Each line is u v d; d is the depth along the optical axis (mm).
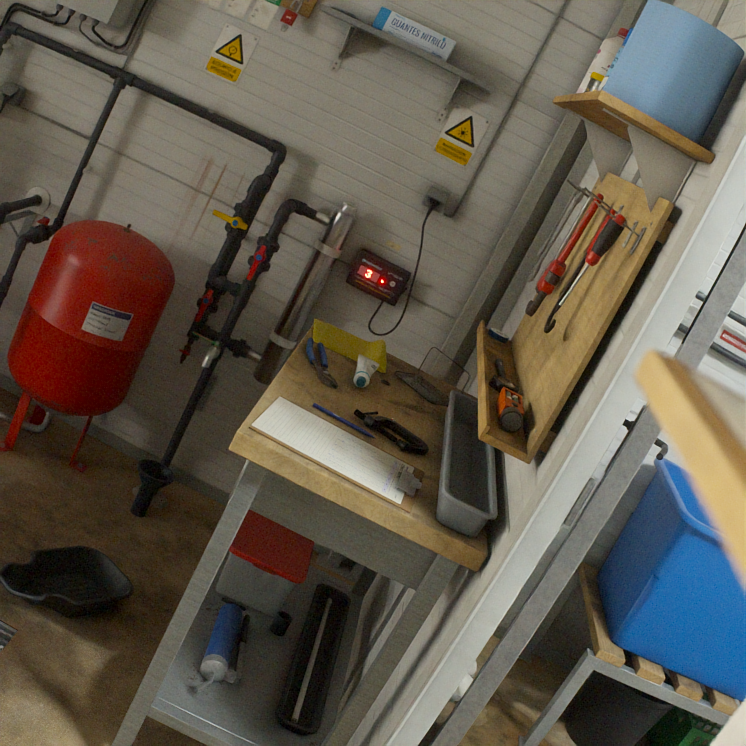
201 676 2179
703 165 1671
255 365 3346
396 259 3216
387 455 2027
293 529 1932
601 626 2959
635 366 1611
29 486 2969
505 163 3108
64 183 3246
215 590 2534
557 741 3033
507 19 2991
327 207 3193
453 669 1779
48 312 2906
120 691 2332
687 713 3097
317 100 3109
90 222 2986
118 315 2913
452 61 3041
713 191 1528
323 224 3130
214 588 2541
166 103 3151
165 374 3382
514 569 1719
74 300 2875
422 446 2137
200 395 3167
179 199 3229
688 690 2822
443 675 1784
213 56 3098
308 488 1813
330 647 2529
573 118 2994
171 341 3351
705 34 1579
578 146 3067
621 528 3375
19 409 3077
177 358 3364
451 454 2215
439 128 3099
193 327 3244
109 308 2892
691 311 3169
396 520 1814
